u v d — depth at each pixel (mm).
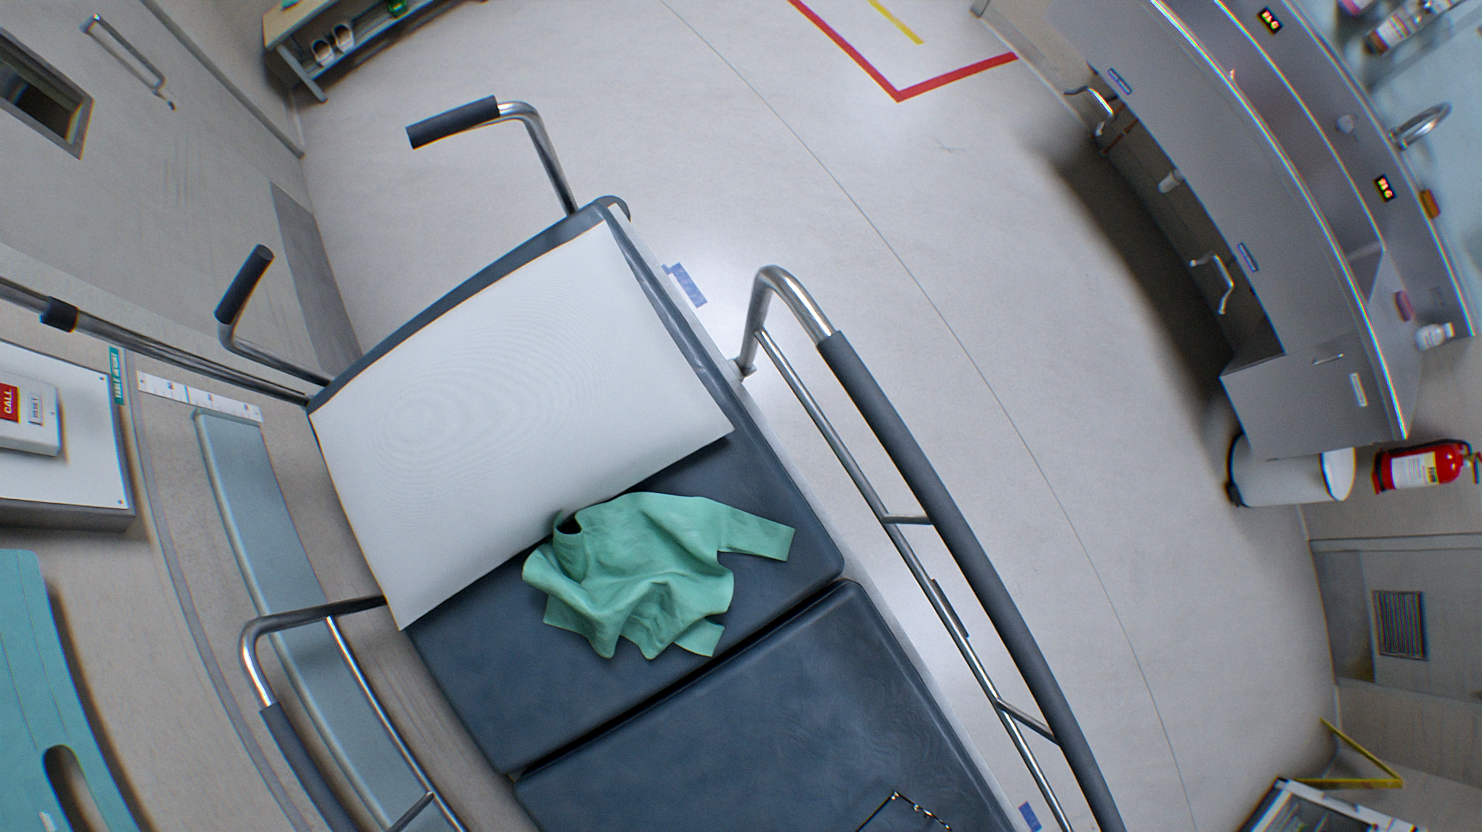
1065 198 1653
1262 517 1507
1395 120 492
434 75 1685
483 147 1632
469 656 713
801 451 1509
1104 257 1625
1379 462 949
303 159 1634
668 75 1682
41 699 178
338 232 1586
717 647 725
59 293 357
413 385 635
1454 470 607
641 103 1662
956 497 1499
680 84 1676
